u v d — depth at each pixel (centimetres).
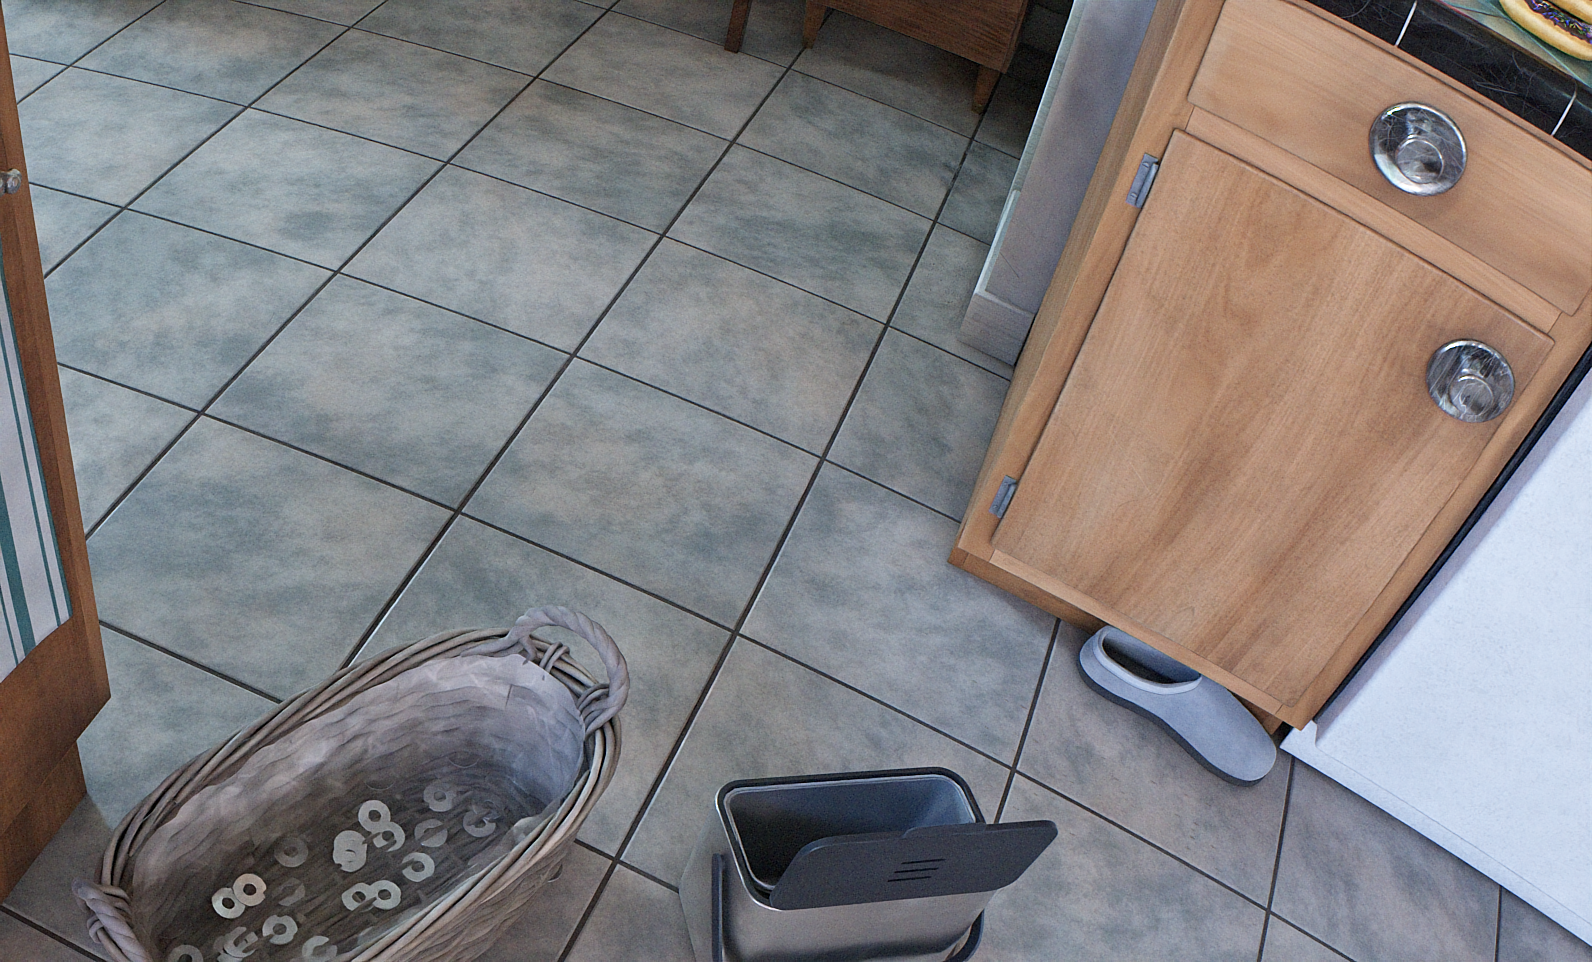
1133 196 106.6
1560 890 124.5
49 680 132.3
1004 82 221.8
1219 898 140.8
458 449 172.6
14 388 93.8
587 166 202.5
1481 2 76.4
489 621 159.9
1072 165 152.0
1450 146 81.7
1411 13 74.8
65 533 122.0
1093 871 142.9
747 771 149.8
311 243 193.4
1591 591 98.0
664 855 145.5
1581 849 118.7
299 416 176.1
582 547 164.7
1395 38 77.3
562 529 166.1
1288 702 137.5
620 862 145.5
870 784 129.5
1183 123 98.0
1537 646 106.7
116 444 174.9
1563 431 89.9
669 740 151.9
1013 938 139.7
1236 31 87.3
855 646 157.3
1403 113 82.5
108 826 149.3
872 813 133.7
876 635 158.0
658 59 220.0
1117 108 141.7
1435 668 117.5
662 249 192.1
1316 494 116.7
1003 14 193.4
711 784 149.2
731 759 150.6
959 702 153.5
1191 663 143.8
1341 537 118.1
